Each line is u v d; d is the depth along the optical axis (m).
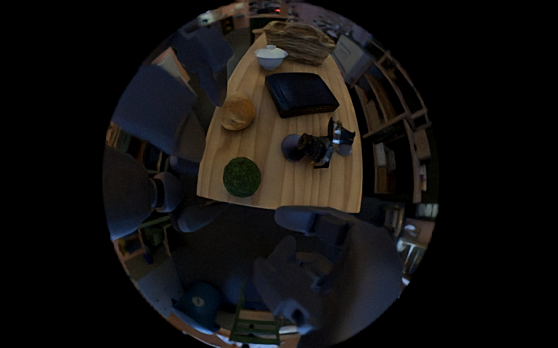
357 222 0.061
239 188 0.153
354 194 0.218
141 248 0.427
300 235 0.990
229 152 0.211
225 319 0.626
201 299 0.557
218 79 0.054
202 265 0.907
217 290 0.872
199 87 1.054
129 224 0.062
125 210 0.058
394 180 0.762
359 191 0.219
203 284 0.820
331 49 0.144
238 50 1.152
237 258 0.944
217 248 0.941
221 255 0.937
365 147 1.099
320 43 0.131
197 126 0.054
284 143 0.210
